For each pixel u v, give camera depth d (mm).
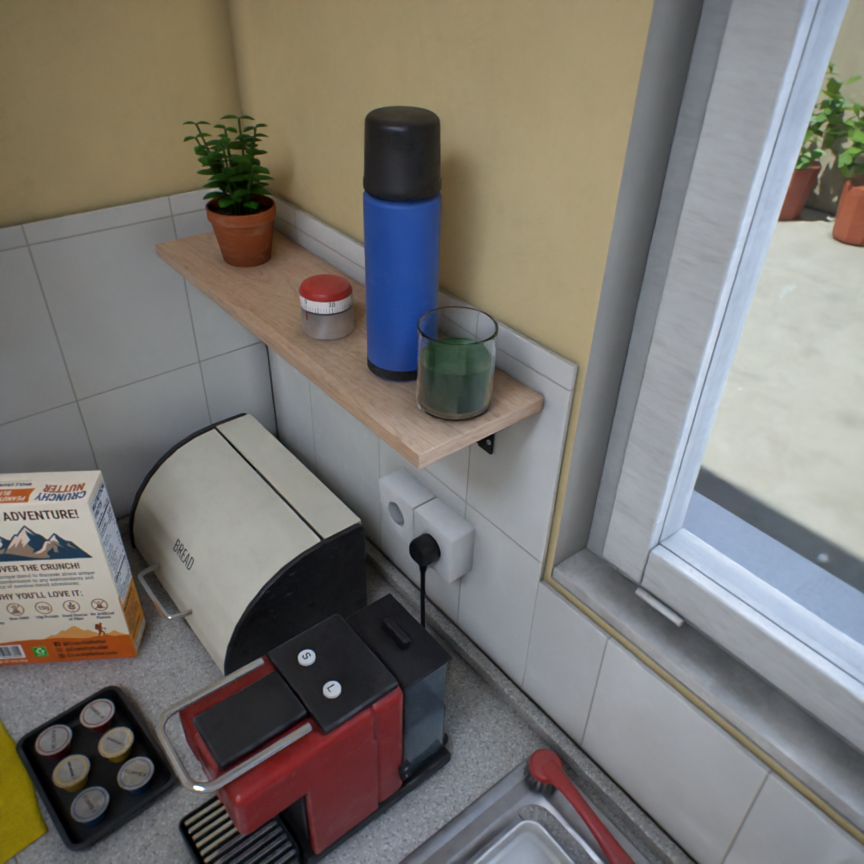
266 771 749
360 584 1159
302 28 927
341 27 866
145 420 1264
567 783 938
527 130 702
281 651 853
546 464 841
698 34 608
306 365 840
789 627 751
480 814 944
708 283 656
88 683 1085
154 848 907
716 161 611
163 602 1205
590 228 684
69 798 951
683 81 630
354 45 859
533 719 1030
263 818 765
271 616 1062
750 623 757
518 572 966
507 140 726
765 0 542
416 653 878
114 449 1254
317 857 882
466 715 1056
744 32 561
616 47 601
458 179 801
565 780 941
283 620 1083
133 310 1159
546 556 920
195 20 1029
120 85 1009
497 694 1084
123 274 1122
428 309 774
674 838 907
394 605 934
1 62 919
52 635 1077
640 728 881
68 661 1114
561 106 662
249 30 1025
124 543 1308
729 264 636
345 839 906
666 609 837
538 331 787
